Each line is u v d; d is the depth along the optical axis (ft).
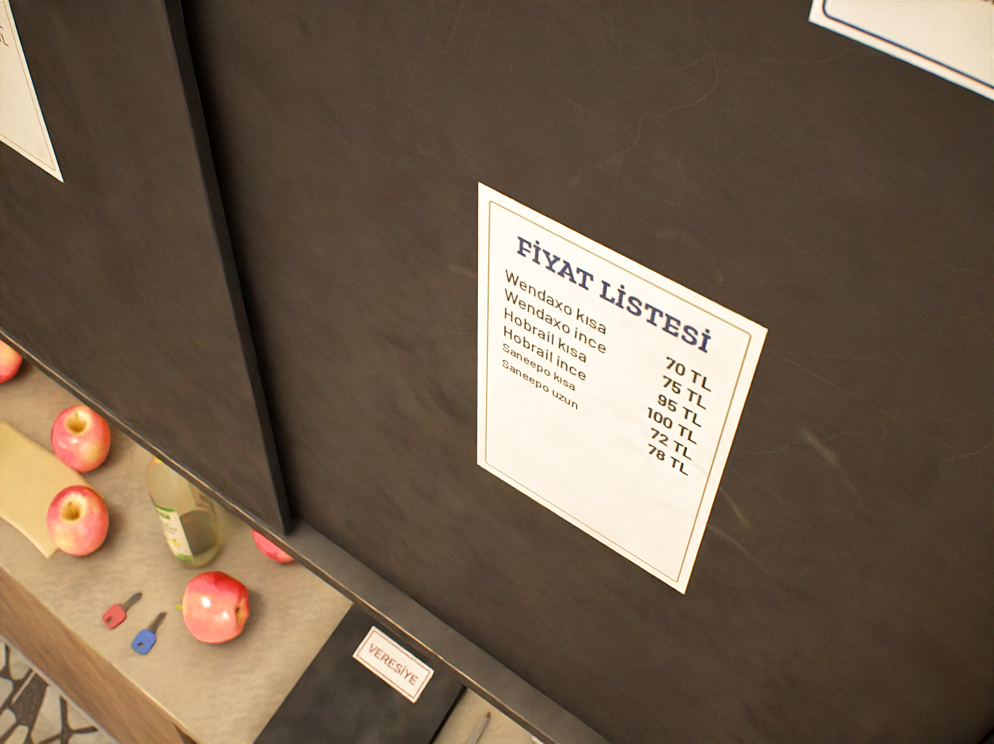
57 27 1.853
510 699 2.624
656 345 1.517
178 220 2.041
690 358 1.491
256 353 2.372
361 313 1.974
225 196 2.005
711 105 1.198
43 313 2.900
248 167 1.888
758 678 1.940
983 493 1.316
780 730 2.014
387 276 1.838
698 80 1.187
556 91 1.327
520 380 1.789
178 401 2.684
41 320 2.950
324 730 3.654
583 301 1.554
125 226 2.207
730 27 1.119
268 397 2.488
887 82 1.048
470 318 1.765
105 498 4.243
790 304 1.316
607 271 1.480
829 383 1.361
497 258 1.613
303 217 1.883
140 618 3.949
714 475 1.630
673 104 1.229
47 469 4.306
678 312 1.446
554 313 1.614
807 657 1.797
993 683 1.536
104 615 3.940
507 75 1.360
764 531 1.646
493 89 1.392
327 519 2.762
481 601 2.490
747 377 1.445
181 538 3.877
